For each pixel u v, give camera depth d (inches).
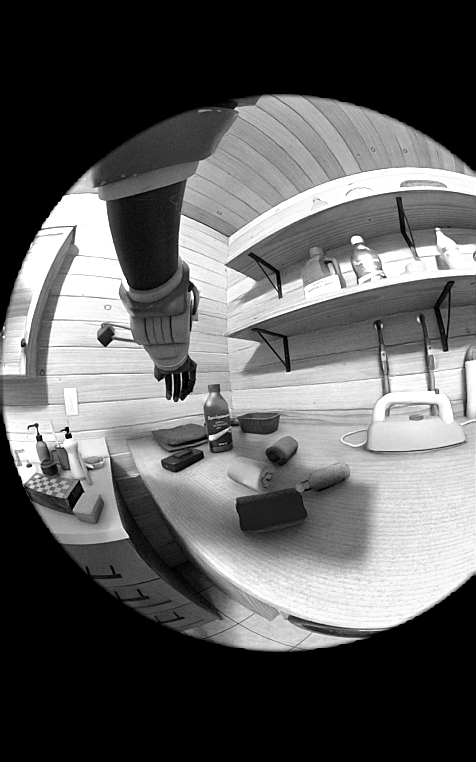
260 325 25.16
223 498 9.83
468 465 6.19
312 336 30.32
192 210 30.03
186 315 6.30
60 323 10.84
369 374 24.81
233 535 6.21
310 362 30.67
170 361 8.09
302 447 19.26
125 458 19.94
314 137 9.80
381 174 16.16
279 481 12.20
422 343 19.74
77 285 12.60
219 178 21.39
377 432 14.40
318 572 3.54
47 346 8.66
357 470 11.99
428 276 11.25
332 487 10.37
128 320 23.34
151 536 17.26
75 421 13.19
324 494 9.70
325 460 15.03
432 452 10.58
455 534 2.13
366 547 4.34
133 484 19.53
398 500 6.90
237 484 11.90
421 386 20.00
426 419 12.06
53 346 9.95
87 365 16.46
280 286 33.64
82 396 15.18
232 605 9.00
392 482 8.94
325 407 29.12
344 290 16.78
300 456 16.77
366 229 20.15
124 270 2.73
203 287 38.27
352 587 2.26
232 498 9.90
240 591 6.44
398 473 9.75
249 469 11.03
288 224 20.50
